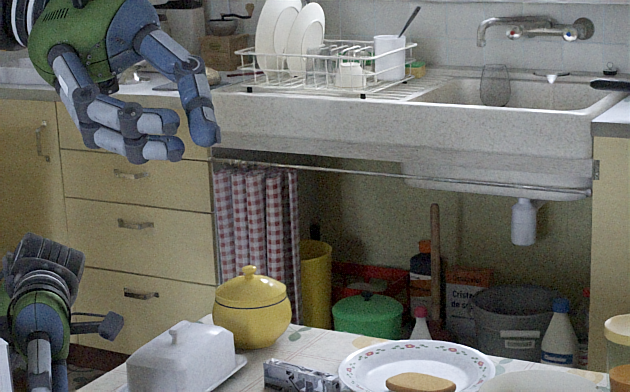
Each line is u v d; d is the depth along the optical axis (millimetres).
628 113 2542
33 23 788
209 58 3400
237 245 2969
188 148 3035
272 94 2874
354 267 3508
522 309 3119
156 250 3172
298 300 2997
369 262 3532
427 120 2662
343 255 3571
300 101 2814
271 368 1469
